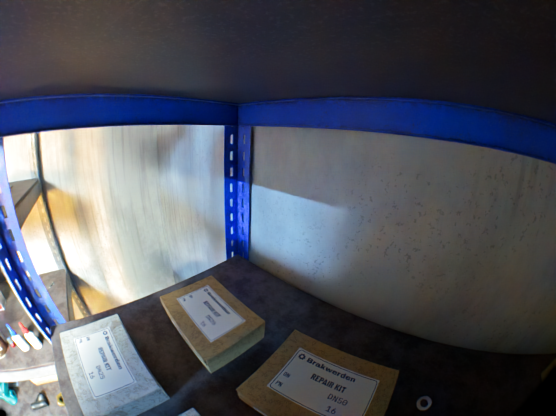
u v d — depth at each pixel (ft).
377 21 0.229
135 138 2.586
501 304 0.386
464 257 0.602
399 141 0.816
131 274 2.706
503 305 0.374
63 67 0.329
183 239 2.623
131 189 2.644
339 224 1.083
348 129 0.918
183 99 1.095
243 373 0.642
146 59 0.425
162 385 0.498
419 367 0.495
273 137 1.332
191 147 2.097
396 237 0.861
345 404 0.365
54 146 1.697
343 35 0.303
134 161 2.628
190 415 0.323
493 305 0.425
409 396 0.358
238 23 0.290
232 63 0.516
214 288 1.059
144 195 2.818
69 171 1.902
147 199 2.863
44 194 1.633
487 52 0.170
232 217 1.600
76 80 0.462
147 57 0.412
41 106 0.528
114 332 0.600
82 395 0.219
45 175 1.633
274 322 0.982
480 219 0.554
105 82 0.567
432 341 0.618
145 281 2.911
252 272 1.457
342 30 0.285
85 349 0.437
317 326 0.936
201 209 2.116
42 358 0.511
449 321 0.604
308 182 1.195
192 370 0.621
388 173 0.871
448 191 0.670
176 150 2.375
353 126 0.916
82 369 0.334
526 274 0.308
